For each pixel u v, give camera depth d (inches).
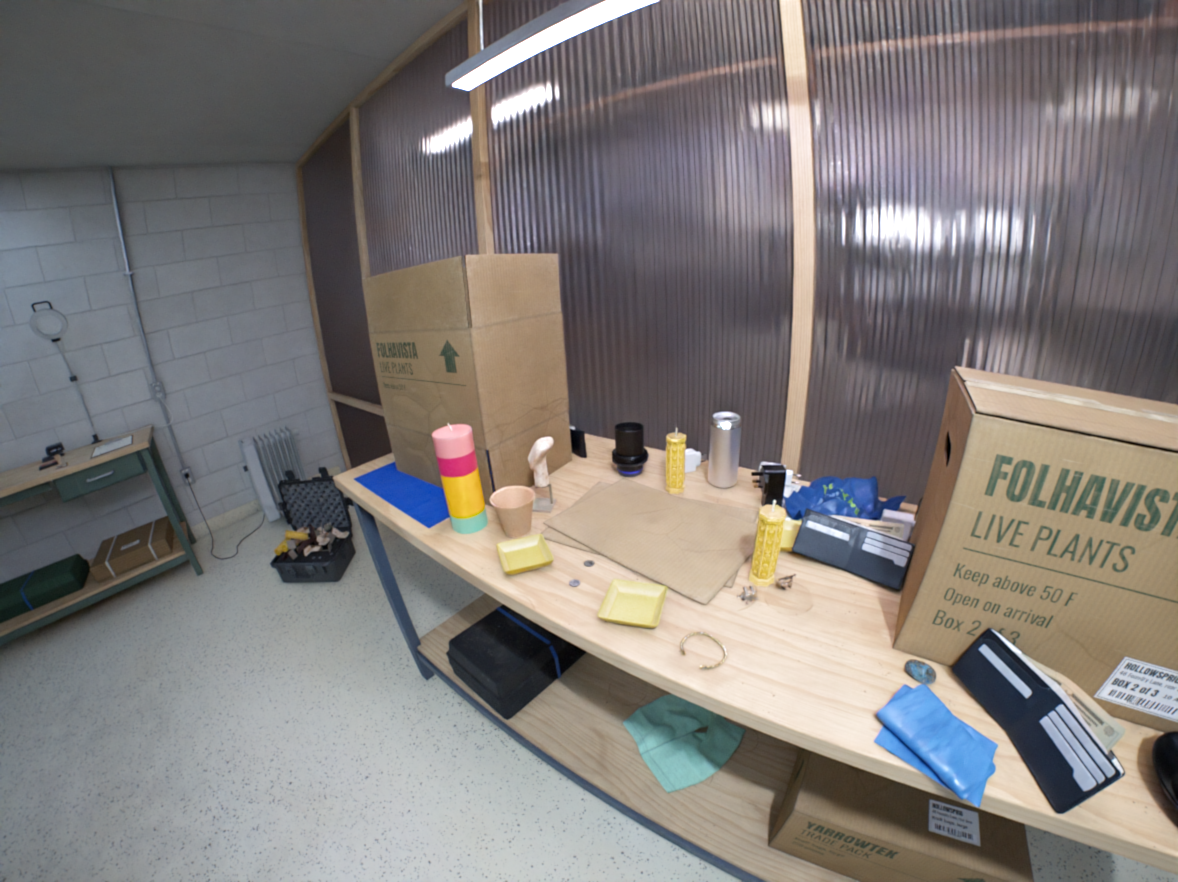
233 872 24.70
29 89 27.56
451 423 34.17
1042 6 29.78
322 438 114.37
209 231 76.04
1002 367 231.73
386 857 29.54
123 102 38.58
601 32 53.55
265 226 87.42
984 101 203.48
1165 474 8.39
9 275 44.07
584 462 42.48
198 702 42.97
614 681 46.22
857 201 243.91
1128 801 7.59
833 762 25.49
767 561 23.17
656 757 36.05
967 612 14.63
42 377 52.19
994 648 13.31
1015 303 519.88
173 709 40.82
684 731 38.44
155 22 27.86
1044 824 8.52
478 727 46.44
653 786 33.14
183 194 68.46
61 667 41.98
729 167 330.06
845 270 267.10
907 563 21.07
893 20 41.50
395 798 36.00
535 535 29.40
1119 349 178.87
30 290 47.68
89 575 56.92
